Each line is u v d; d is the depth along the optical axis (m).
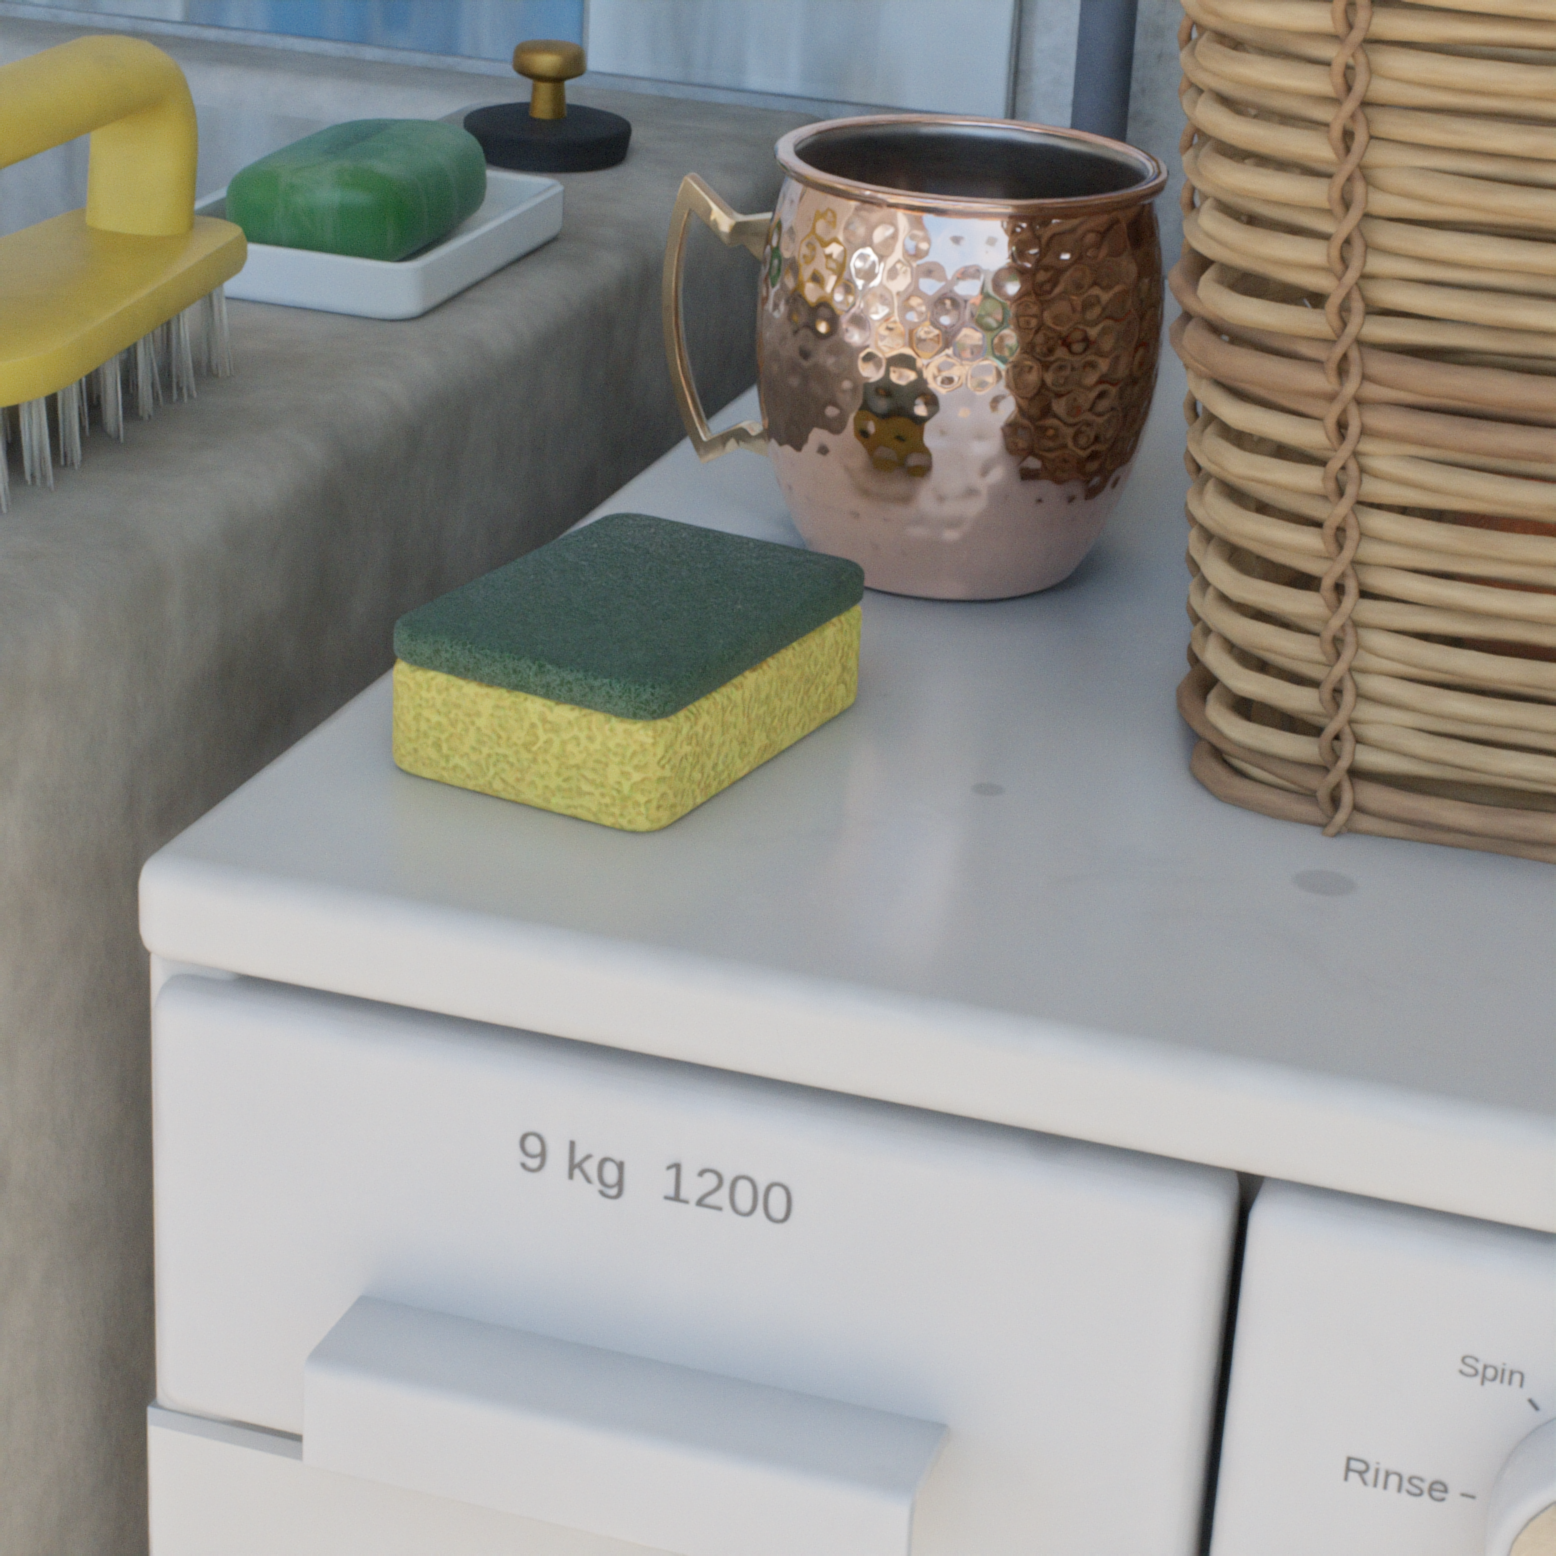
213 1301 0.705
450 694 0.710
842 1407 0.665
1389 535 0.693
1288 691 0.716
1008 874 0.693
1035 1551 0.665
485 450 0.933
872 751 0.749
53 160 1.250
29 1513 0.777
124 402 0.850
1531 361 0.968
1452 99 0.654
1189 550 0.776
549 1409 0.660
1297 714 0.725
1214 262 0.742
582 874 0.682
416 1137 0.676
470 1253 0.682
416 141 0.975
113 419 0.819
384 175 0.943
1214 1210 0.631
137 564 0.757
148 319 0.811
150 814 0.777
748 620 0.726
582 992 0.656
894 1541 0.643
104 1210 0.788
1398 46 0.943
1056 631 0.824
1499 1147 0.610
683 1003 0.650
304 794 0.711
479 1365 0.672
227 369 0.868
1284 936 0.673
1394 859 0.710
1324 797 0.717
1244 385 0.701
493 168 1.101
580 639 0.710
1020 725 0.767
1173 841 0.712
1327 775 0.715
